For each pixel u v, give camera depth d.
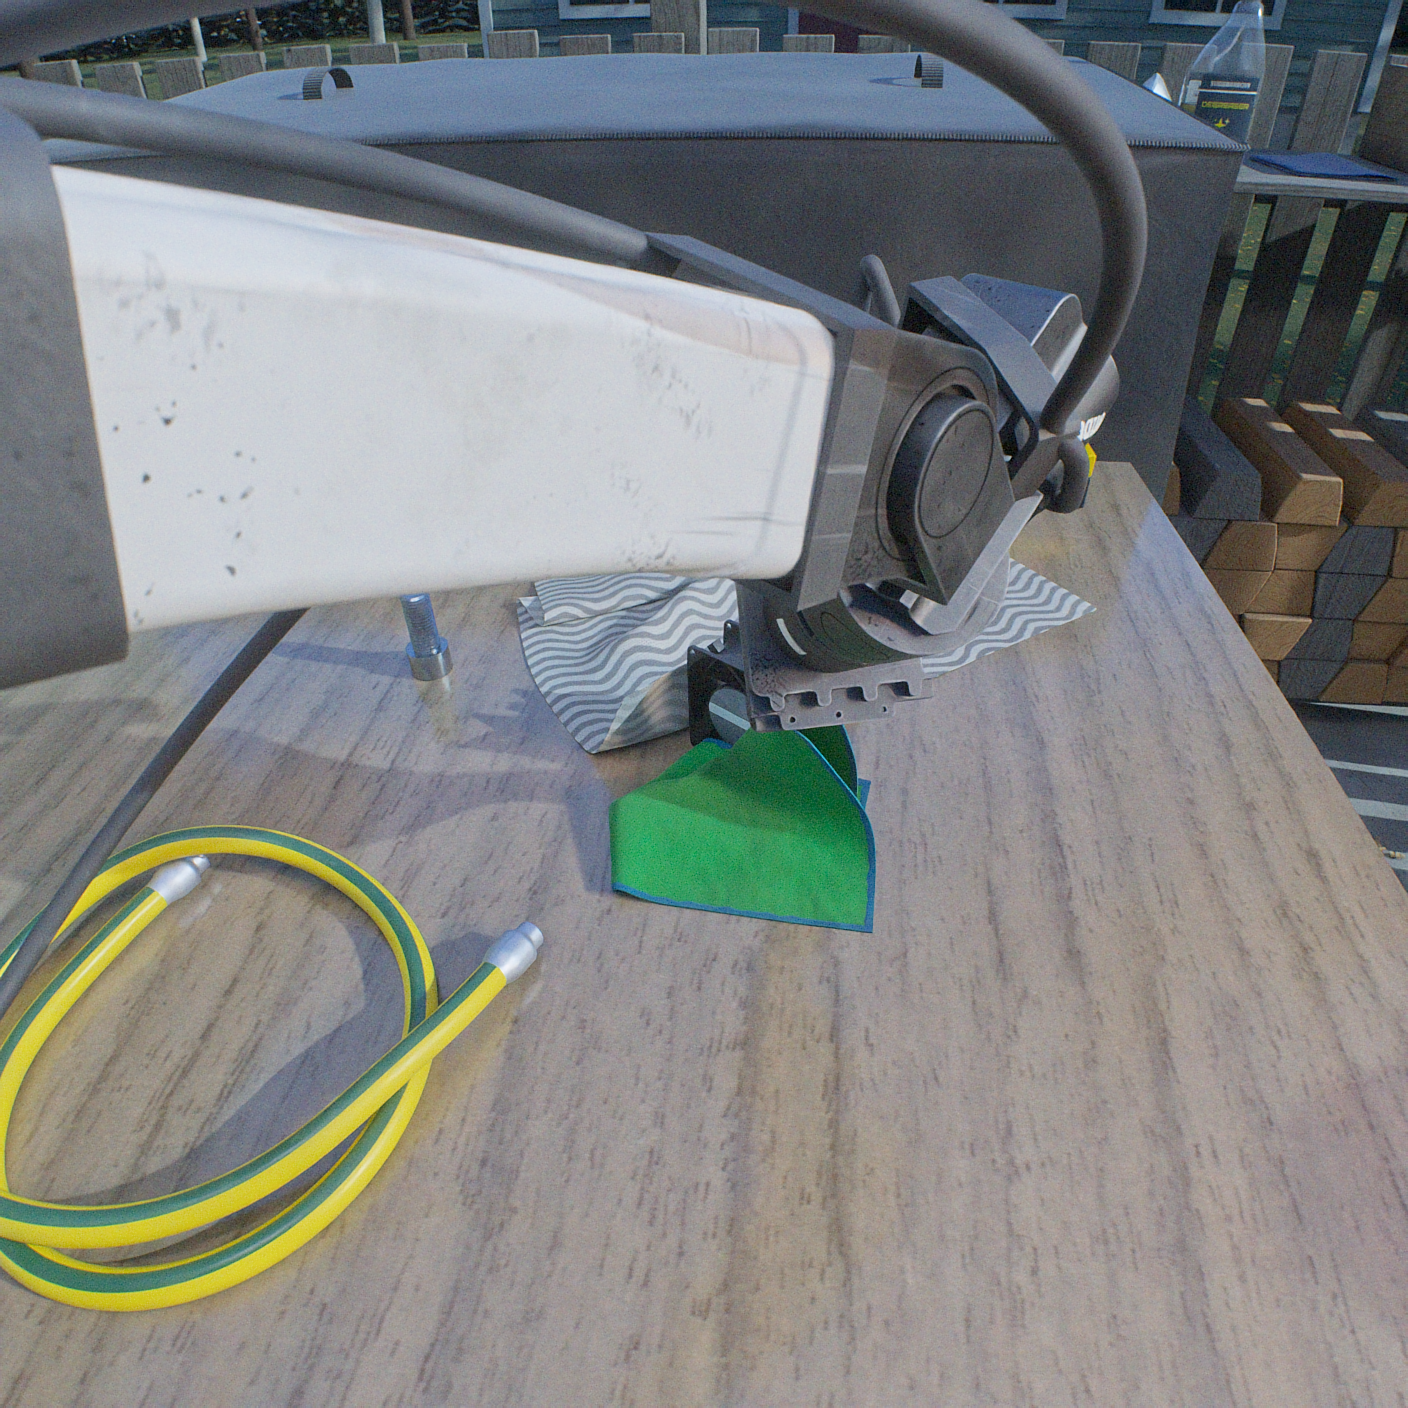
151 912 0.480
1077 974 0.458
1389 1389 0.310
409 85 1.142
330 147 0.151
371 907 0.479
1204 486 1.501
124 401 0.099
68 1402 0.313
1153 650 0.677
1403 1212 0.360
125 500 0.104
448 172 0.168
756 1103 0.408
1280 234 1.600
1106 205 0.142
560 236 0.188
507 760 0.591
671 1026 0.440
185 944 0.478
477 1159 0.389
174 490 0.108
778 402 0.177
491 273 0.131
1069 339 0.280
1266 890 0.497
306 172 0.151
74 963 0.448
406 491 0.133
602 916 0.492
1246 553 1.544
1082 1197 0.372
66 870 0.519
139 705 0.641
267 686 0.656
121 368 0.097
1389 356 1.709
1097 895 0.498
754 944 0.477
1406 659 1.638
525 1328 0.337
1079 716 0.618
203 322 0.102
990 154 0.827
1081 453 0.261
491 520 0.146
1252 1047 0.423
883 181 0.851
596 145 0.848
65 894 0.297
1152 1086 0.410
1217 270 1.651
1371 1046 0.421
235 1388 0.319
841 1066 0.422
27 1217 0.337
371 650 0.690
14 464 0.087
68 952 0.473
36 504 0.090
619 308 0.147
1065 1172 0.381
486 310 0.129
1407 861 1.569
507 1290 0.348
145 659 0.685
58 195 0.081
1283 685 1.711
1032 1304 0.341
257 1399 0.316
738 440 0.175
